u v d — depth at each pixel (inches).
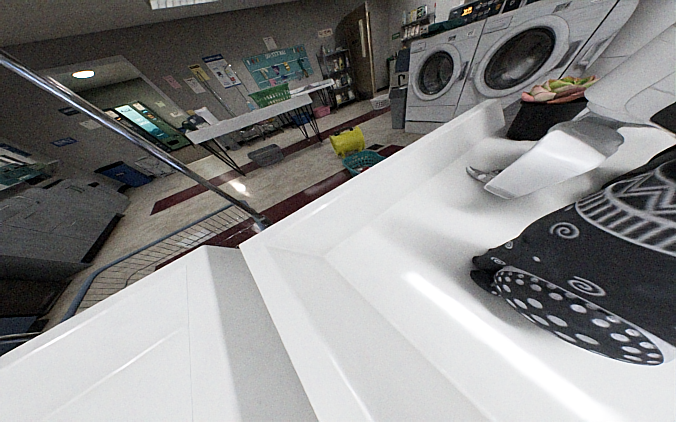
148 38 104.03
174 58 114.36
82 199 89.56
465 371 5.29
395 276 8.01
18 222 59.75
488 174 10.55
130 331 7.59
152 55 108.77
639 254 2.72
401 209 11.25
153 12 92.09
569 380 4.73
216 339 5.16
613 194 2.88
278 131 179.42
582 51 39.89
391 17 170.79
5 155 83.39
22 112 96.88
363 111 158.53
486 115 14.72
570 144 5.73
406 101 86.20
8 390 6.26
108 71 154.64
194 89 128.88
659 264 2.60
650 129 11.54
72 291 57.11
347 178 71.70
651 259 2.64
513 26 44.03
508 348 5.44
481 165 12.81
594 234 3.13
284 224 8.63
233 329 5.67
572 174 5.51
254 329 6.22
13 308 48.43
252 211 21.99
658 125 4.34
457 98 64.90
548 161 5.74
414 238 9.34
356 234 10.52
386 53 195.96
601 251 3.11
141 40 103.14
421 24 158.87
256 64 138.97
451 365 5.45
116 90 198.22
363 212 10.50
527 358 5.20
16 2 62.92
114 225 90.29
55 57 92.03
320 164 89.20
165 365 7.40
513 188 6.96
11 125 97.55
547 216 4.17
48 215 68.54
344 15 150.69
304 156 103.89
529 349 5.33
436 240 8.94
